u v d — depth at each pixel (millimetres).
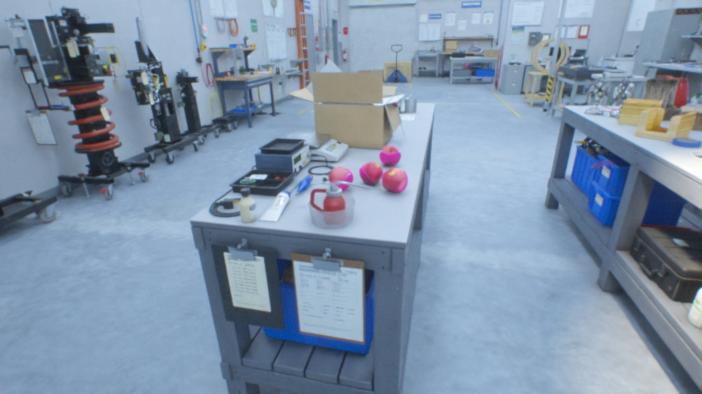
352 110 1852
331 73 1791
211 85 6200
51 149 3626
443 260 2496
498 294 2155
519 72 9310
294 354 1408
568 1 9077
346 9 14187
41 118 3293
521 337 1843
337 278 1109
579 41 9354
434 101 8776
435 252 2592
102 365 1738
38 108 3287
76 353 1809
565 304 2062
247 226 1140
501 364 1694
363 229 1100
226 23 6532
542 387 1579
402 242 1029
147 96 4320
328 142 1816
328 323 1190
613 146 2125
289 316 1411
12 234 2978
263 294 1209
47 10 3509
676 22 6521
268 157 1517
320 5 11548
